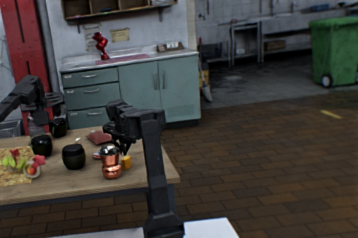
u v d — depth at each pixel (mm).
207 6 7420
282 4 7423
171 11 4194
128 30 4252
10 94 1027
